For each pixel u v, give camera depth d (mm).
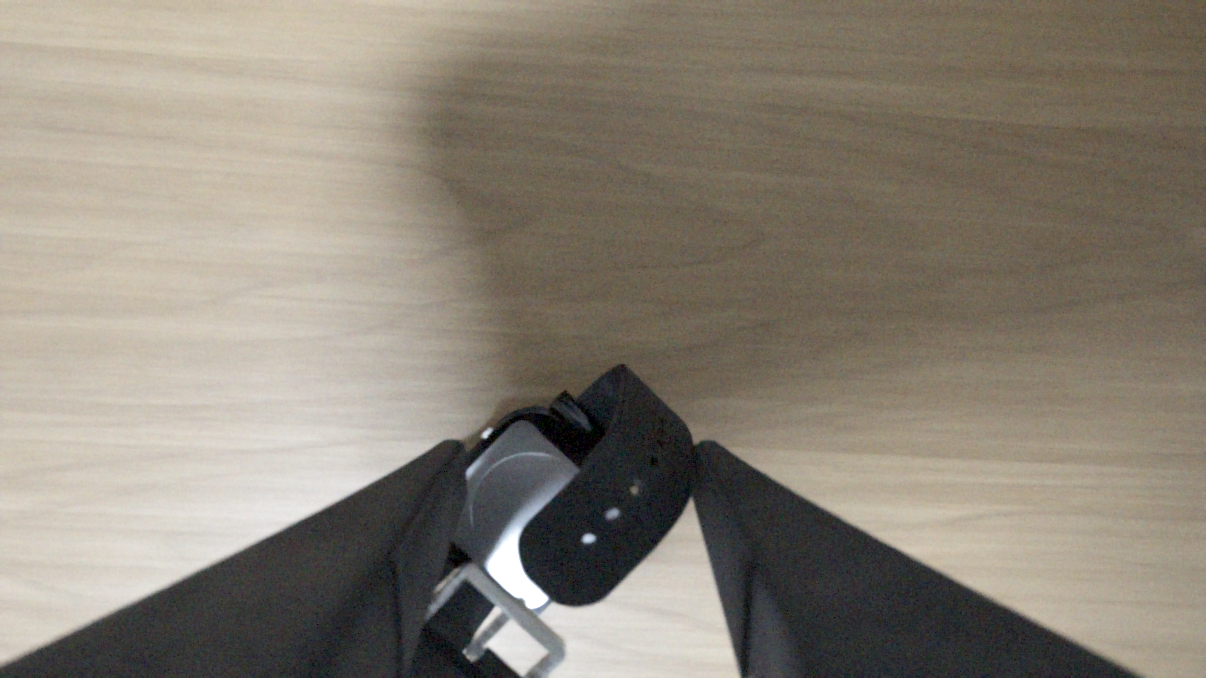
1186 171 198
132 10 178
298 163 185
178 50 180
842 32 189
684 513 201
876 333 198
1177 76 195
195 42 180
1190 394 206
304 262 187
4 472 189
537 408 189
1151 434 206
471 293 191
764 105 190
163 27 179
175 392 189
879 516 204
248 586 92
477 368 193
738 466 142
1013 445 204
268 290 188
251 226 186
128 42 179
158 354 188
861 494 203
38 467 189
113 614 86
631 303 194
